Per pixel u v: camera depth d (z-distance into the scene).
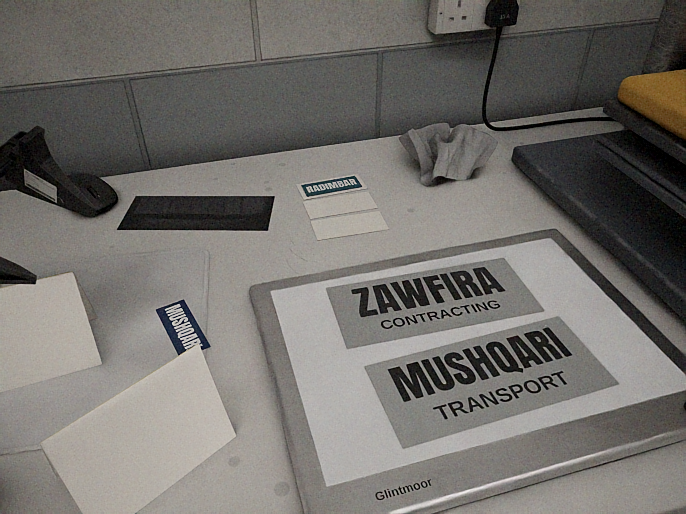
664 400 0.544
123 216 0.837
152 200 0.869
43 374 0.593
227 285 0.714
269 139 0.992
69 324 0.589
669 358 0.584
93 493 0.456
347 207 0.848
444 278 0.684
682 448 0.527
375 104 1.008
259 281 0.719
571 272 0.693
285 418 0.533
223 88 0.916
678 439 0.520
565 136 1.025
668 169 0.661
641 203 0.778
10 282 0.435
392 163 0.954
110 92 0.872
